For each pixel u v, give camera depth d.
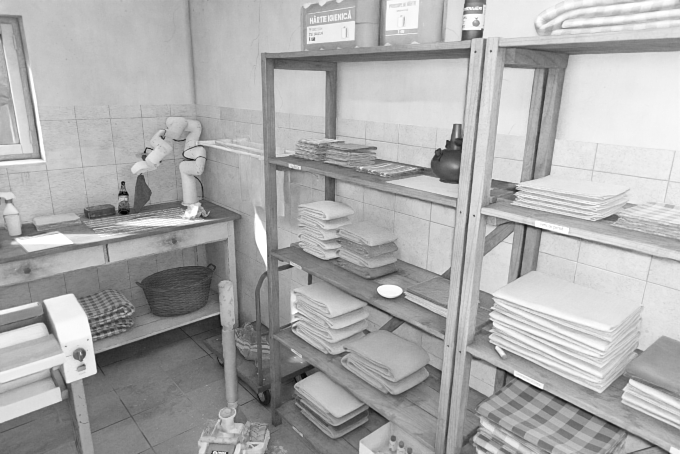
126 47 3.072
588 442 1.402
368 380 1.971
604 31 1.052
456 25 1.730
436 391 1.935
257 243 3.130
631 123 1.360
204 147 3.474
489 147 1.281
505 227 1.702
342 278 1.929
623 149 1.387
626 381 1.283
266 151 2.101
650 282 1.397
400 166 1.870
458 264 1.412
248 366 2.763
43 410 2.612
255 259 3.189
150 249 2.857
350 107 2.229
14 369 1.423
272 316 2.329
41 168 2.913
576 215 1.227
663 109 1.295
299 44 2.432
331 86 2.245
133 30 3.076
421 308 1.682
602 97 1.405
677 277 1.341
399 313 1.645
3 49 2.784
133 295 3.479
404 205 2.080
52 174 2.960
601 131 1.423
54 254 2.518
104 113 3.075
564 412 1.527
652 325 1.412
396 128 2.036
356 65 2.150
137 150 3.264
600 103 1.412
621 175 1.404
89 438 1.801
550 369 1.324
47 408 2.629
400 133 2.024
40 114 2.846
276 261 2.267
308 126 2.497
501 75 1.240
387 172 1.739
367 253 1.905
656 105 1.306
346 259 1.993
